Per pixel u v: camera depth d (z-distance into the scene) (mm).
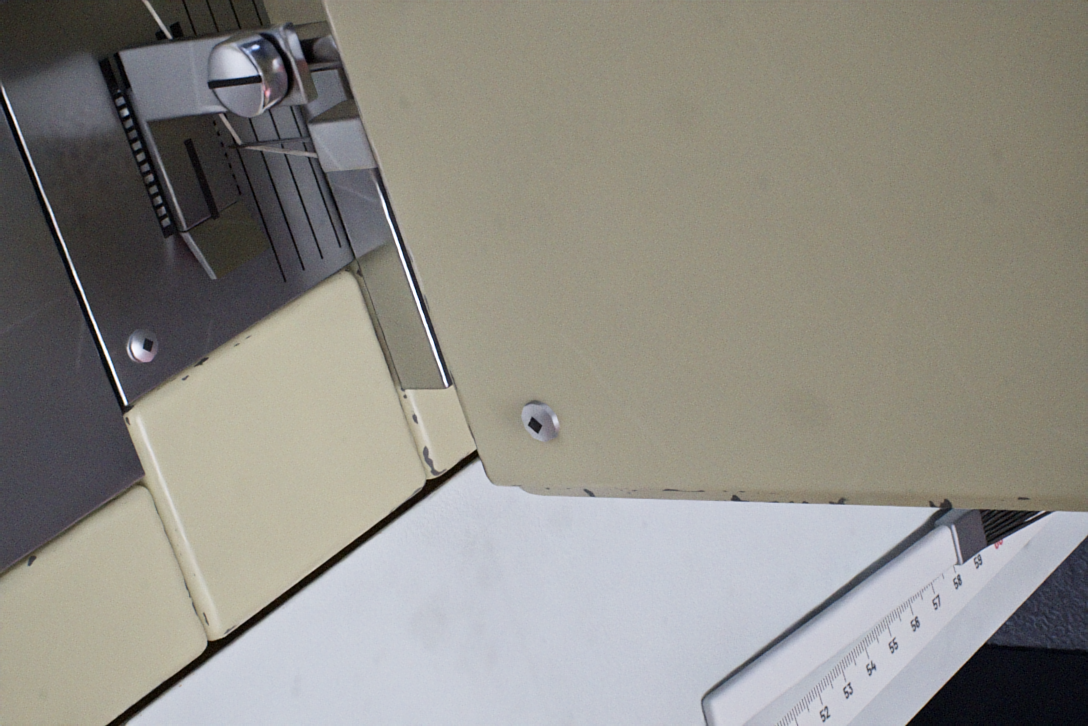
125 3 446
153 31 450
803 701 590
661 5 307
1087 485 300
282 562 471
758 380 324
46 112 433
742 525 575
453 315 352
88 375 439
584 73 319
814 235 308
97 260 441
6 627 426
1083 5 272
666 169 317
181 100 436
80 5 439
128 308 445
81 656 437
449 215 344
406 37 334
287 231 472
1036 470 303
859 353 312
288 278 472
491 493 517
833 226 306
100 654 440
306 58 418
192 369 457
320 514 477
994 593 649
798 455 325
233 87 417
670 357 331
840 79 296
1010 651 1893
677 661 558
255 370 466
